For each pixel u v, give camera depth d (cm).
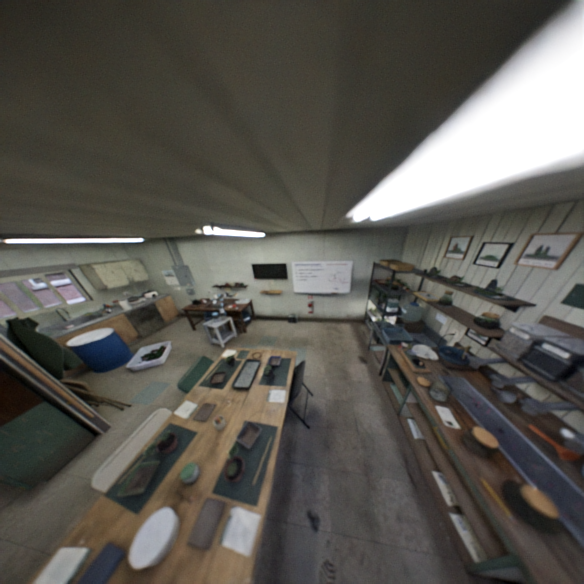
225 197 54.7
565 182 52.6
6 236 140.1
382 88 16.7
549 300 96.6
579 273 85.5
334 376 216.5
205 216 91.9
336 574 88.9
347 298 328.1
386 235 264.0
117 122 19.9
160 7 10.9
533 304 102.0
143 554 62.6
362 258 286.4
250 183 42.5
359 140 25.5
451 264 168.2
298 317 365.9
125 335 293.8
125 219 91.4
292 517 107.7
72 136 22.1
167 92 16.2
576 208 86.6
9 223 89.9
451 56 13.9
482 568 76.3
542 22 12.0
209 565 63.8
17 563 95.5
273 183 43.1
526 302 104.7
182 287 370.4
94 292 295.4
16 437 115.2
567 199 82.5
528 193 66.0
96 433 160.8
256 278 324.4
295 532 102.2
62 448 135.8
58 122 19.5
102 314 277.5
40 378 122.5
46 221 88.0
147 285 381.4
